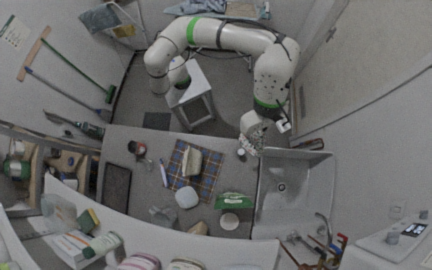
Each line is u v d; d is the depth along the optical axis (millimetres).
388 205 338
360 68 689
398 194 300
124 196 761
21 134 261
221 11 1097
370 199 465
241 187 776
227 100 1876
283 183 1097
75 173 689
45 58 637
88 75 1269
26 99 528
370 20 481
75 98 1093
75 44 946
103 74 1523
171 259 321
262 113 447
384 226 314
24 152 349
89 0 857
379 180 439
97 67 1385
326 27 967
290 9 1196
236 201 591
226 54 2064
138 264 256
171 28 478
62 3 554
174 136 852
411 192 231
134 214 736
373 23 465
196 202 731
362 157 595
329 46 1034
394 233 112
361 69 681
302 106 1656
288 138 1741
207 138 846
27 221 200
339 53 905
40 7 344
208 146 835
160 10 1375
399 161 336
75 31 879
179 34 488
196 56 2066
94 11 792
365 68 640
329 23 912
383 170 426
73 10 727
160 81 654
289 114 1817
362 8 509
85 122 1239
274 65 307
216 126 1795
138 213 738
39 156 367
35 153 351
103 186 759
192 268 273
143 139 851
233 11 1159
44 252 153
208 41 481
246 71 1982
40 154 374
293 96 1876
